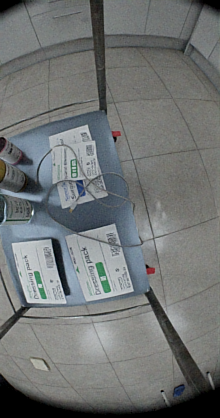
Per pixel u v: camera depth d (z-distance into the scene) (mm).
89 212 373
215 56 554
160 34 655
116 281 322
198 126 702
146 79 748
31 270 323
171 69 777
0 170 258
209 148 684
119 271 326
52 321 552
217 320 546
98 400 418
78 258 329
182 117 707
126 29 615
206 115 717
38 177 384
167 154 672
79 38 645
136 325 556
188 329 545
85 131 401
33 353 503
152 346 531
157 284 589
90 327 552
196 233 622
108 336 544
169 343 152
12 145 330
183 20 483
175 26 557
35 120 697
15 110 712
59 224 359
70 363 502
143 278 350
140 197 642
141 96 723
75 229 367
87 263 328
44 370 477
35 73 765
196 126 701
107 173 373
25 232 363
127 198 370
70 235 336
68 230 342
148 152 672
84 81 740
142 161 665
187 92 741
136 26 588
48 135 403
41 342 524
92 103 711
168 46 814
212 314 555
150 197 643
